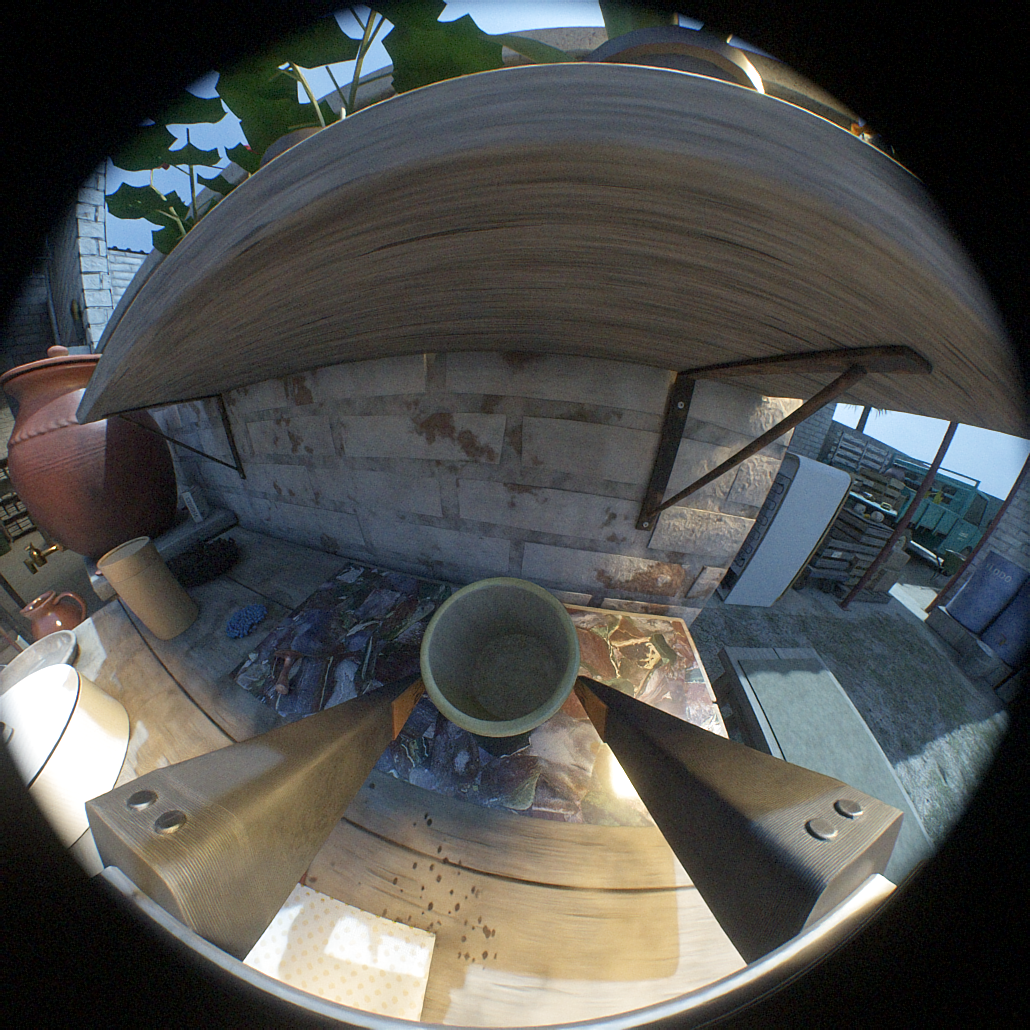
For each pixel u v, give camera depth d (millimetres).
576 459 302
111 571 149
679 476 281
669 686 258
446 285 88
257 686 213
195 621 263
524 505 348
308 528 479
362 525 438
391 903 84
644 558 351
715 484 273
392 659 283
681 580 354
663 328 112
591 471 305
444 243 56
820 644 1008
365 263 63
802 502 990
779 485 1076
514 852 126
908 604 1133
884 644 870
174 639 225
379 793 156
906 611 1065
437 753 195
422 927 73
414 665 280
